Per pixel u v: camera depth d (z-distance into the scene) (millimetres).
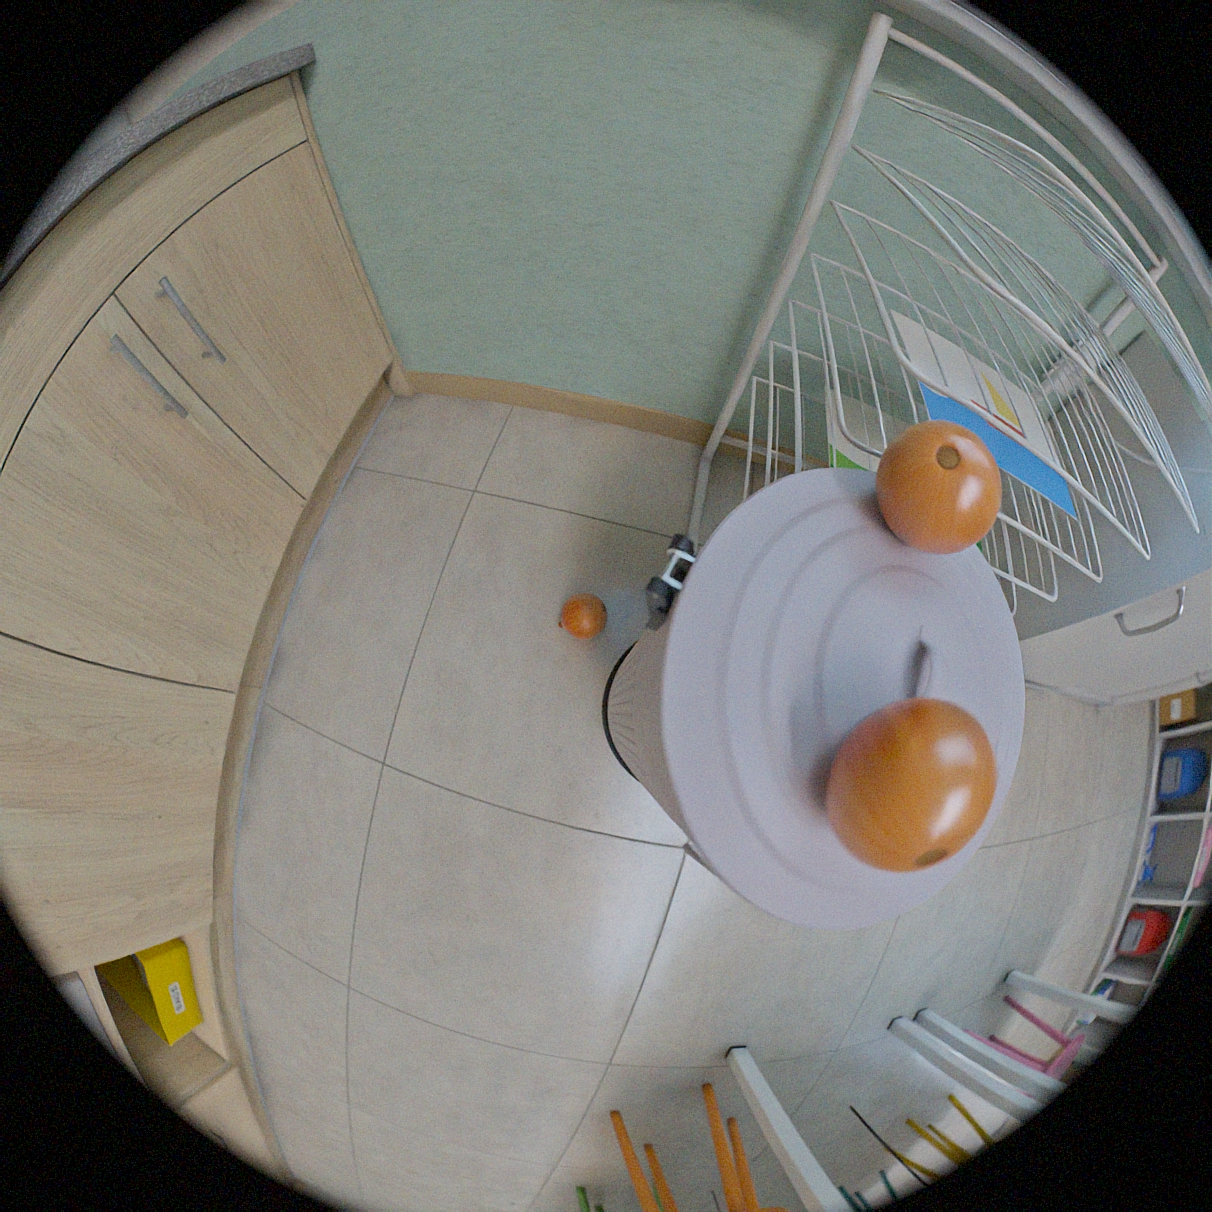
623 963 577
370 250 535
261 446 514
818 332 554
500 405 942
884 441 280
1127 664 418
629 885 635
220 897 469
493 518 846
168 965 237
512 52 203
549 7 136
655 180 386
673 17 142
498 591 798
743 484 905
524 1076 448
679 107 271
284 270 399
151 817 310
